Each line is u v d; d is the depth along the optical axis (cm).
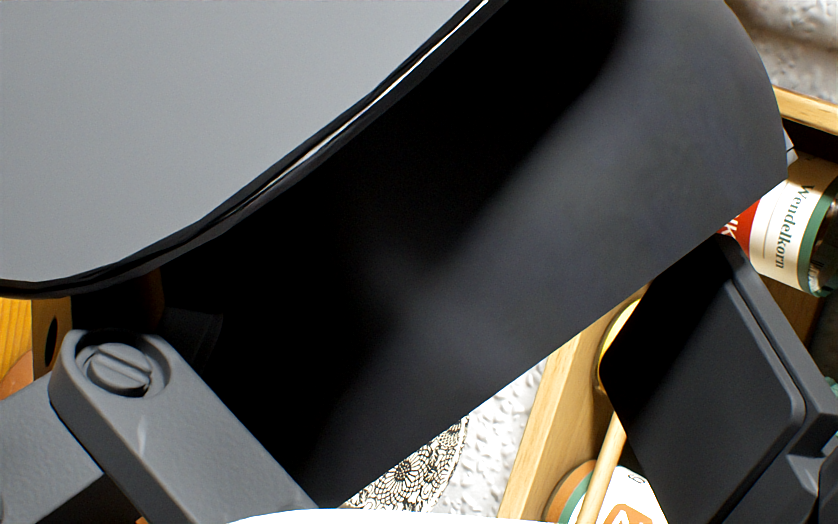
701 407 18.3
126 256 11.8
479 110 15.6
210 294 13.2
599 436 49.7
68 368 11.9
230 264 16.1
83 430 11.9
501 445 56.0
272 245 15.8
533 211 15.7
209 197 11.9
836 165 42.7
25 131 12.6
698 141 16.7
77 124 12.6
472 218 15.5
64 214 12.1
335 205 15.5
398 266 15.6
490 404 56.4
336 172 15.5
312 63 12.4
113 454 11.7
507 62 15.7
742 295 18.3
